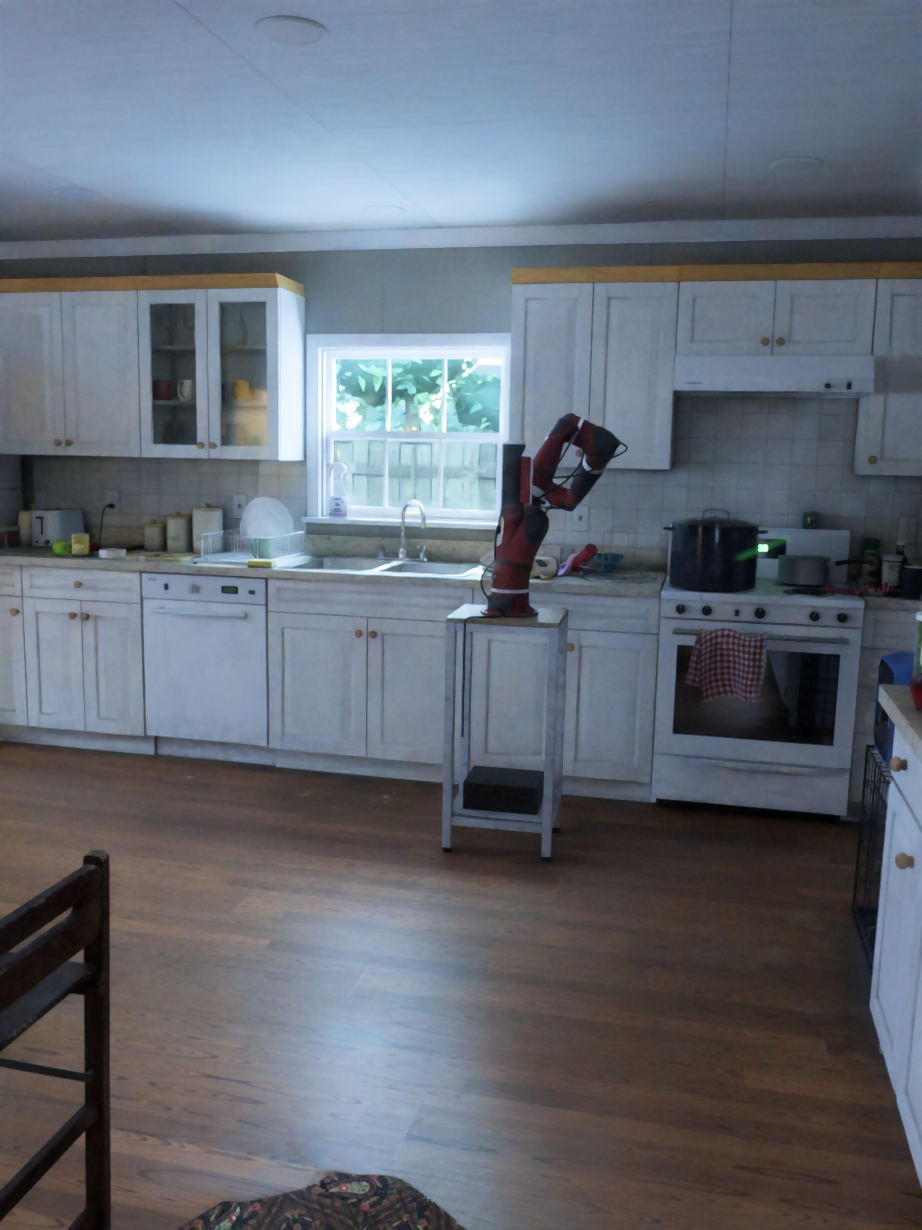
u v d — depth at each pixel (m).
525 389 4.451
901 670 2.904
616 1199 2.022
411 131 3.269
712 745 4.131
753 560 4.081
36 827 3.919
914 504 4.434
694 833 4.007
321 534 5.079
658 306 4.276
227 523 5.177
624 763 4.283
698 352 4.260
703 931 3.180
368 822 4.052
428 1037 2.573
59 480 5.360
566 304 4.358
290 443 4.859
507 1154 2.147
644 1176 2.088
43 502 5.400
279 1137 2.184
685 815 4.206
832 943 3.116
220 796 4.315
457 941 3.082
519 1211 1.984
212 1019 2.631
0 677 4.912
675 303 4.253
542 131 3.240
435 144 3.403
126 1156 2.113
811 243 4.387
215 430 4.797
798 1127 2.251
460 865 3.650
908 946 2.125
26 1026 1.476
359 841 3.854
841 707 3.996
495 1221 1.957
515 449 3.627
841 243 4.360
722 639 3.994
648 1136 2.213
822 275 4.104
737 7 2.308
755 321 4.199
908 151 3.354
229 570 4.526
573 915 3.273
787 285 4.145
